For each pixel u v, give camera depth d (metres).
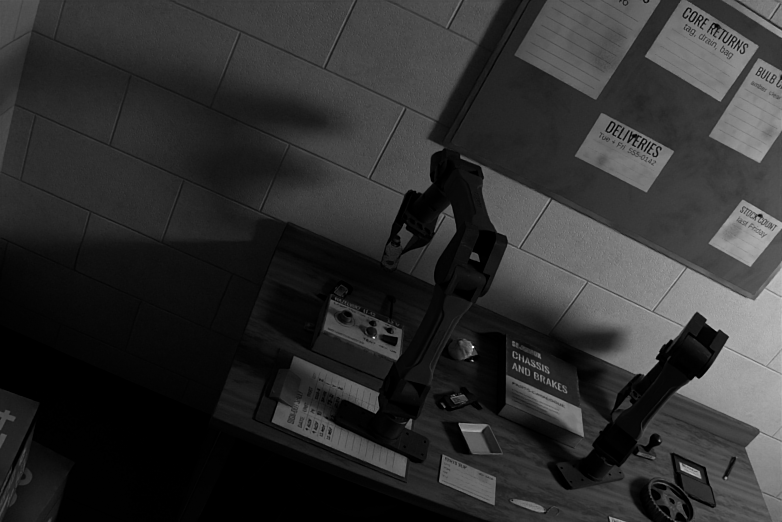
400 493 1.502
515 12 1.619
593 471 1.747
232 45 1.711
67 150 1.872
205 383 2.246
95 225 1.984
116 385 2.272
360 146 1.826
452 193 1.541
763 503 2.029
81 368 2.247
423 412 1.707
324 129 1.808
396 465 1.535
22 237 2.018
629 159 1.776
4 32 1.565
